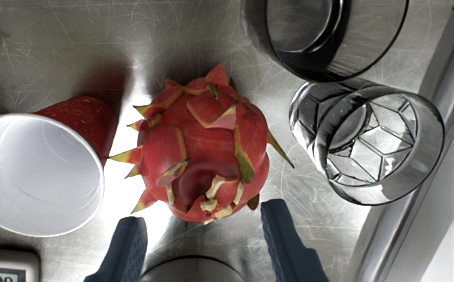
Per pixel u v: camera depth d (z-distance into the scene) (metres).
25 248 0.323
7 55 0.249
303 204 0.336
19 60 0.251
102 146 0.208
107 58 0.257
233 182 0.187
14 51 0.248
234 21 0.256
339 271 0.382
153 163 0.185
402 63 0.285
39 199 0.211
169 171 0.154
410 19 0.270
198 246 0.345
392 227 0.448
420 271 0.396
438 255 0.379
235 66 0.271
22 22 0.241
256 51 0.267
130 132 0.285
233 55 0.267
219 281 0.326
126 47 0.256
